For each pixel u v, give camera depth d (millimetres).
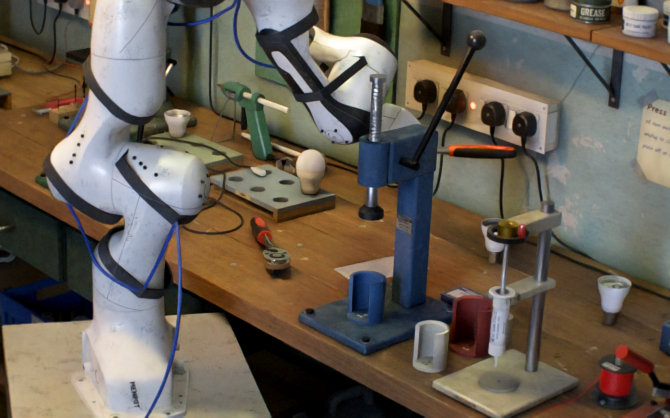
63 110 3327
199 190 2128
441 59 2874
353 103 2297
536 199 2761
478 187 2870
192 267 2568
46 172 2170
